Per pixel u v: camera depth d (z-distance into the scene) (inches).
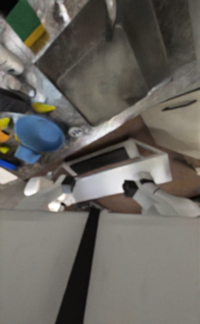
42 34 12.71
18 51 13.66
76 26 13.04
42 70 15.78
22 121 16.87
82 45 16.36
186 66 14.65
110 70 19.91
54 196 2.94
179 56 13.99
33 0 11.16
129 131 52.90
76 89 21.89
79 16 12.16
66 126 20.35
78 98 22.97
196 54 13.99
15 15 11.10
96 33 15.76
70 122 19.84
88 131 21.05
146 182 23.21
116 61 19.09
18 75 15.26
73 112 18.65
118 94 22.49
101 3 12.22
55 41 13.28
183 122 25.24
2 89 13.70
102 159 50.91
